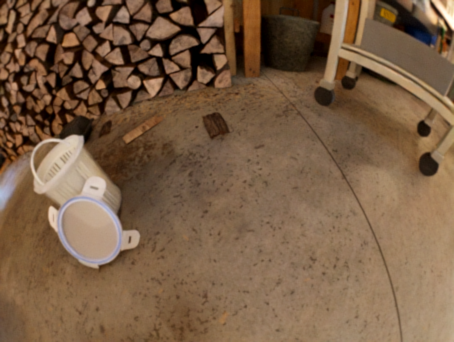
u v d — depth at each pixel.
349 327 0.134
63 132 0.374
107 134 0.453
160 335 0.148
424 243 0.175
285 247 0.226
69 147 0.205
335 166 0.314
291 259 0.213
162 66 0.532
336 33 0.285
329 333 0.136
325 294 0.174
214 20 0.370
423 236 0.185
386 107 0.509
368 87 0.647
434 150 0.219
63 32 0.244
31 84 0.311
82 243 0.229
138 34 0.358
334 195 0.272
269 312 0.170
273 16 0.489
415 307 0.109
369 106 0.497
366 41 0.262
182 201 0.285
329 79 0.396
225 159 0.341
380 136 0.378
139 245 0.235
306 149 0.349
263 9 0.770
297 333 0.146
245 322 0.164
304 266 0.205
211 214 0.267
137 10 0.297
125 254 0.224
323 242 0.223
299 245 0.225
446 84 0.130
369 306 0.145
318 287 0.183
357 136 0.376
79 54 0.344
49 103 0.408
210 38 0.454
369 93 0.589
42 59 0.248
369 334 0.116
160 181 0.315
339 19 0.249
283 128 0.399
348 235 0.224
